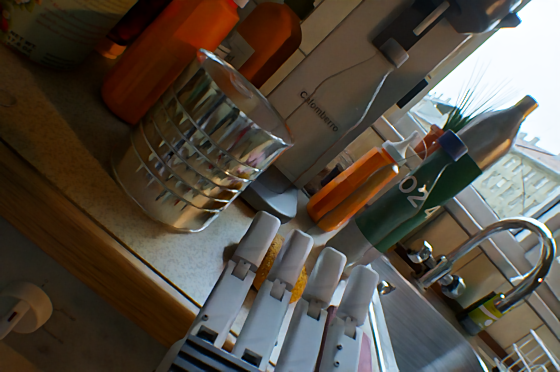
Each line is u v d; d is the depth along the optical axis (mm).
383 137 793
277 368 158
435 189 460
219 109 256
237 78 324
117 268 239
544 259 608
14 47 292
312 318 179
